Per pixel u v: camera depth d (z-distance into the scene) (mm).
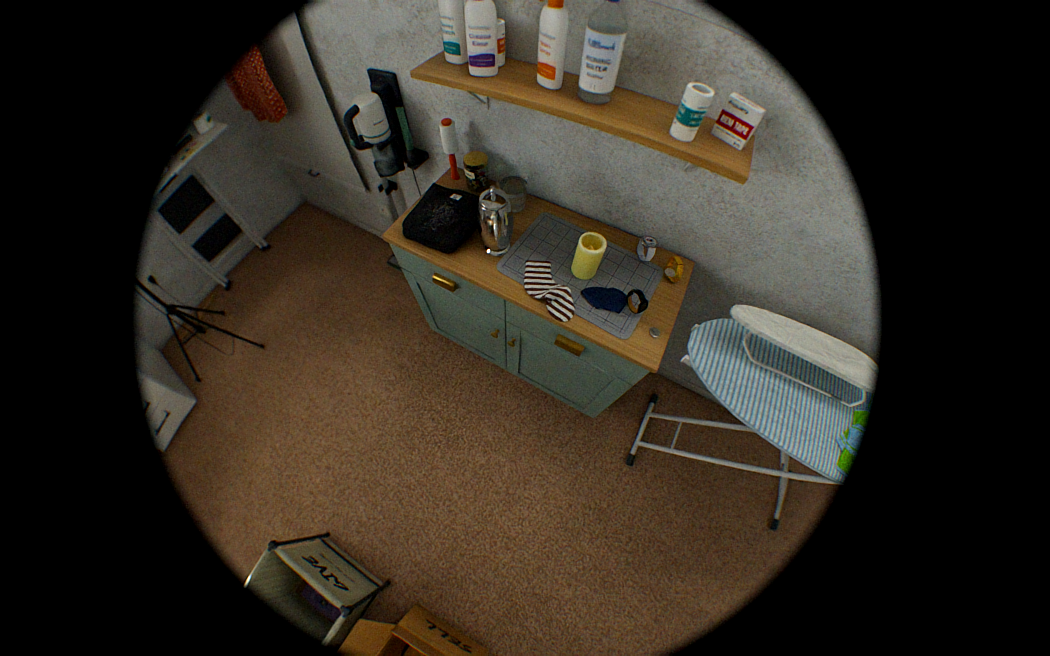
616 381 1050
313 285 1968
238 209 1917
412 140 1253
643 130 640
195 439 1513
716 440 1520
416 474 1470
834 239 709
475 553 1317
